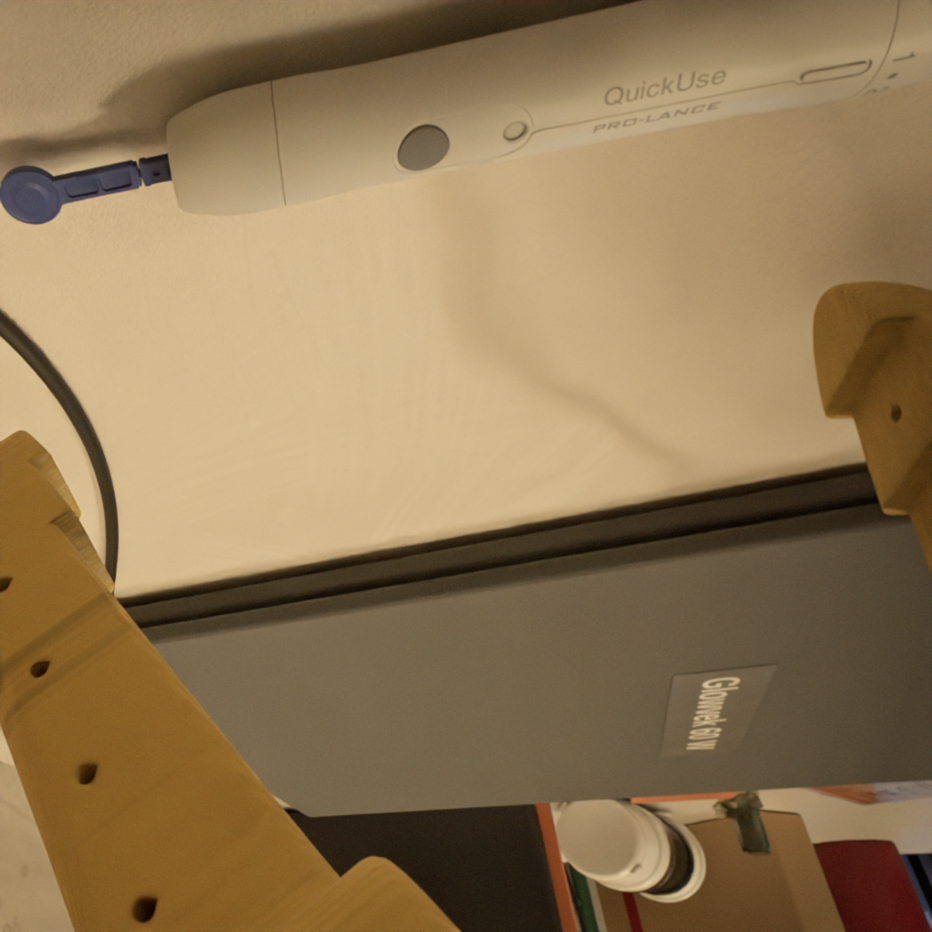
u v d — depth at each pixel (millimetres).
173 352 171
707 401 179
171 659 276
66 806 53
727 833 551
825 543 195
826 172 129
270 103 110
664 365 169
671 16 99
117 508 227
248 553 248
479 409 184
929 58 96
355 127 108
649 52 100
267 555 249
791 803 515
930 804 503
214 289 155
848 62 97
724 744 345
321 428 192
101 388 182
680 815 558
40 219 131
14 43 116
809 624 236
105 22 113
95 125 127
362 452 200
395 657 268
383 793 448
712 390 175
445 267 149
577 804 503
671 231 140
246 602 256
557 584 218
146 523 234
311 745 366
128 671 59
